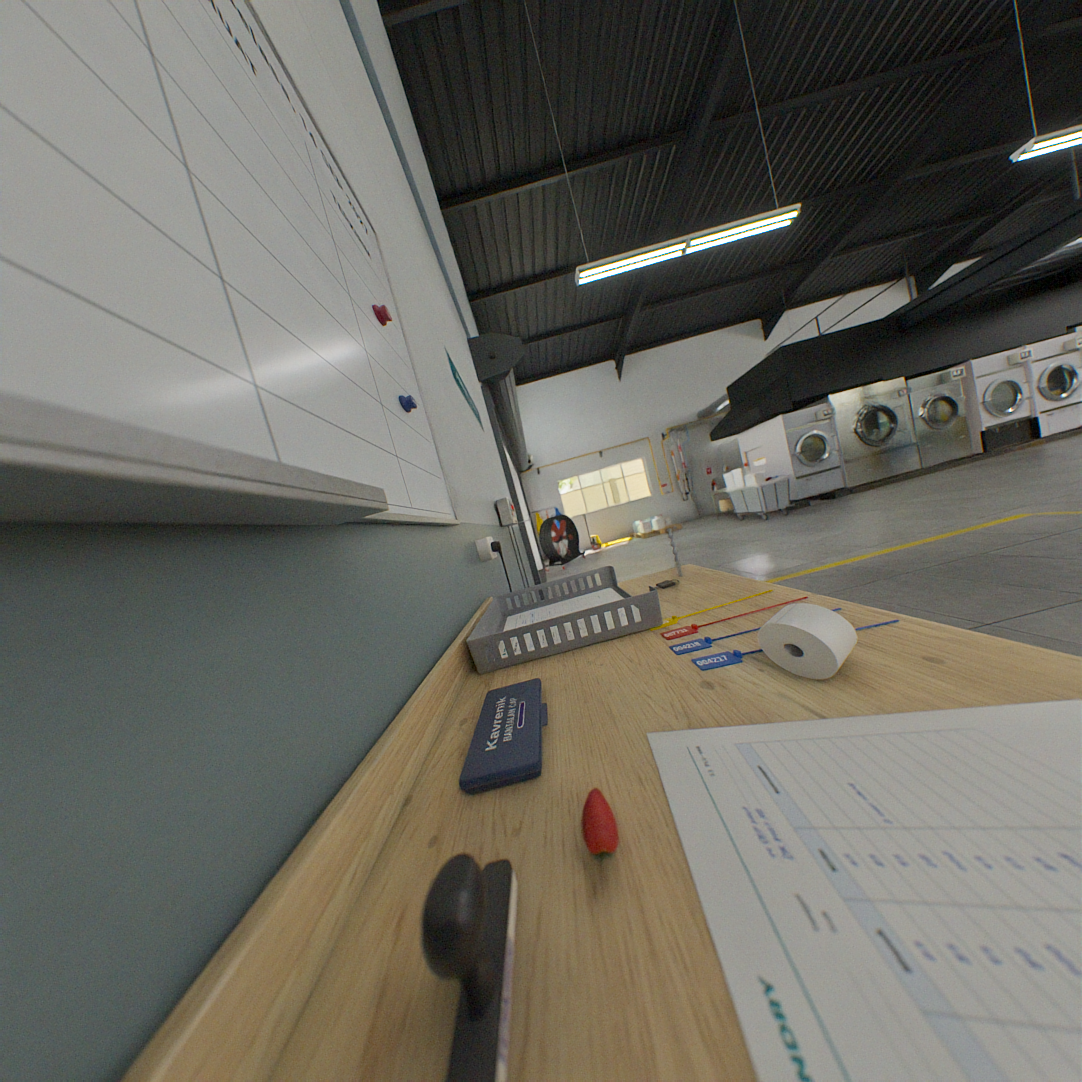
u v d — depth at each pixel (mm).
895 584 1664
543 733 241
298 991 118
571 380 7468
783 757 167
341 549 245
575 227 4245
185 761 120
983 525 2165
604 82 2970
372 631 257
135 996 94
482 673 381
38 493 78
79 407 110
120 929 94
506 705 272
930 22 3149
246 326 197
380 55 1519
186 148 186
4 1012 74
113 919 93
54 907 84
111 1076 86
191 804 118
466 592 553
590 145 3425
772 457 5319
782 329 7380
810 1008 89
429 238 1528
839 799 140
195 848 116
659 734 207
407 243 894
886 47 3252
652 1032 93
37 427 69
